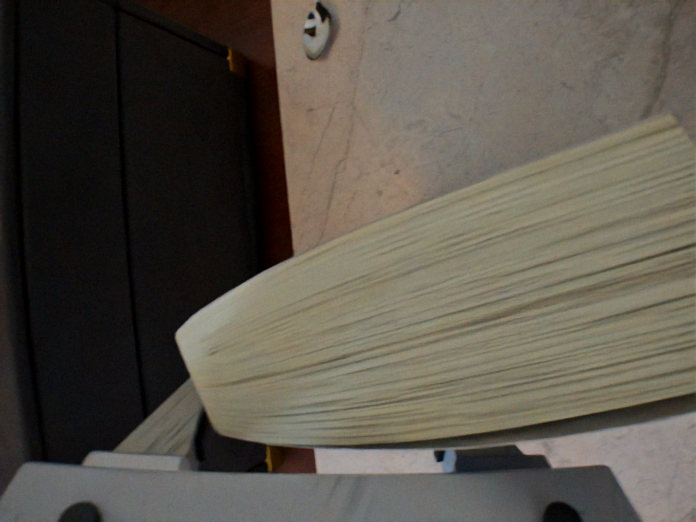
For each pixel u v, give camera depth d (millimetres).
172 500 66
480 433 79
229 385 100
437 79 253
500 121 237
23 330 173
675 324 59
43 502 63
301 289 89
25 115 181
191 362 106
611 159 63
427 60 256
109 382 205
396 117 266
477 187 72
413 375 78
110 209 215
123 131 226
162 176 245
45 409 177
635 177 61
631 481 208
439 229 75
